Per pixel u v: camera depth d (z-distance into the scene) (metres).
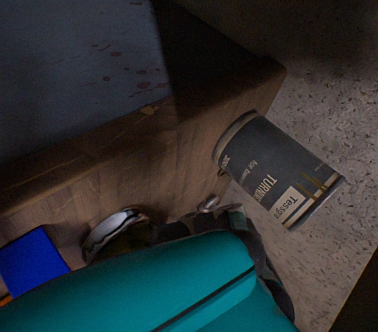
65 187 0.157
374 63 0.231
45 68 0.226
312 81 0.276
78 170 0.161
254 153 0.256
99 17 0.295
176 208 0.331
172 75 0.252
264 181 0.252
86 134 0.180
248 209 0.452
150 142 0.189
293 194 0.239
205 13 0.334
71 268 0.235
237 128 0.266
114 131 0.186
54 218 0.168
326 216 0.342
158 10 0.331
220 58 0.286
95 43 0.263
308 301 0.448
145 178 0.218
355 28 0.229
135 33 0.287
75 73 0.229
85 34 0.269
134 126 0.192
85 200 0.179
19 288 0.139
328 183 0.235
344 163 0.292
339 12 0.232
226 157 0.273
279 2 0.264
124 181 0.198
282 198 0.245
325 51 0.255
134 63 0.253
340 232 0.337
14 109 0.193
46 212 0.158
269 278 0.059
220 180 0.388
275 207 0.254
